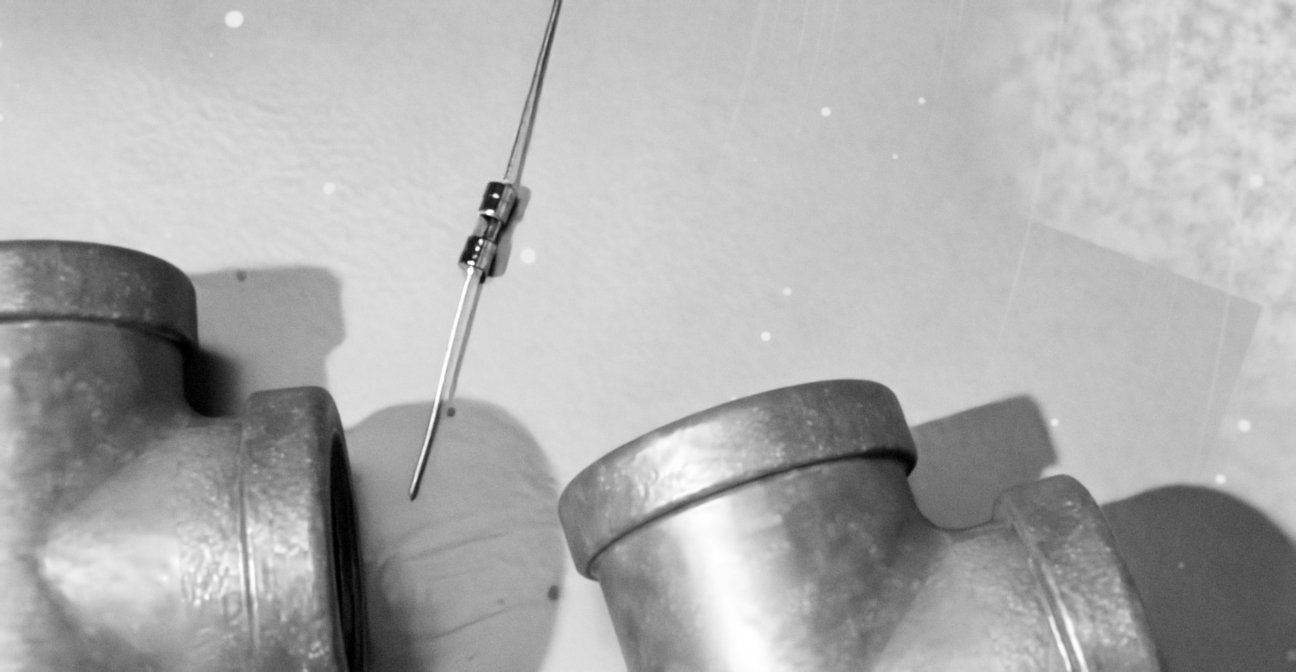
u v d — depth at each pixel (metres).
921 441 0.395
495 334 0.400
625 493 0.360
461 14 0.409
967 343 0.398
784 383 0.397
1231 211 0.401
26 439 0.361
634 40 0.408
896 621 0.355
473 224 0.403
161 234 0.404
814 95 0.406
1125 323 0.398
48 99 0.408
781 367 0.398
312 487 0.357
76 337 0.365
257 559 0.355
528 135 0.405
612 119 0.406
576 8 0.409
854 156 0.404
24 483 0.359
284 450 0.360
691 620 0.357
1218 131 0.404
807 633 0.353
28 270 0.364
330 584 0.356
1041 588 0.355
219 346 0.400
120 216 0.404
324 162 0.405
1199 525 0.392
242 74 0.408
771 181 0.404
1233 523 0.392
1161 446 0.394
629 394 0.398
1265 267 0.400
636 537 0.361
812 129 0.405
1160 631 0.389
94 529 0.358
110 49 0.409
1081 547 0.354
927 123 0.405
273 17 0.410
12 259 0.364
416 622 0.392
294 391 0.370
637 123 0.406
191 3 0.410
